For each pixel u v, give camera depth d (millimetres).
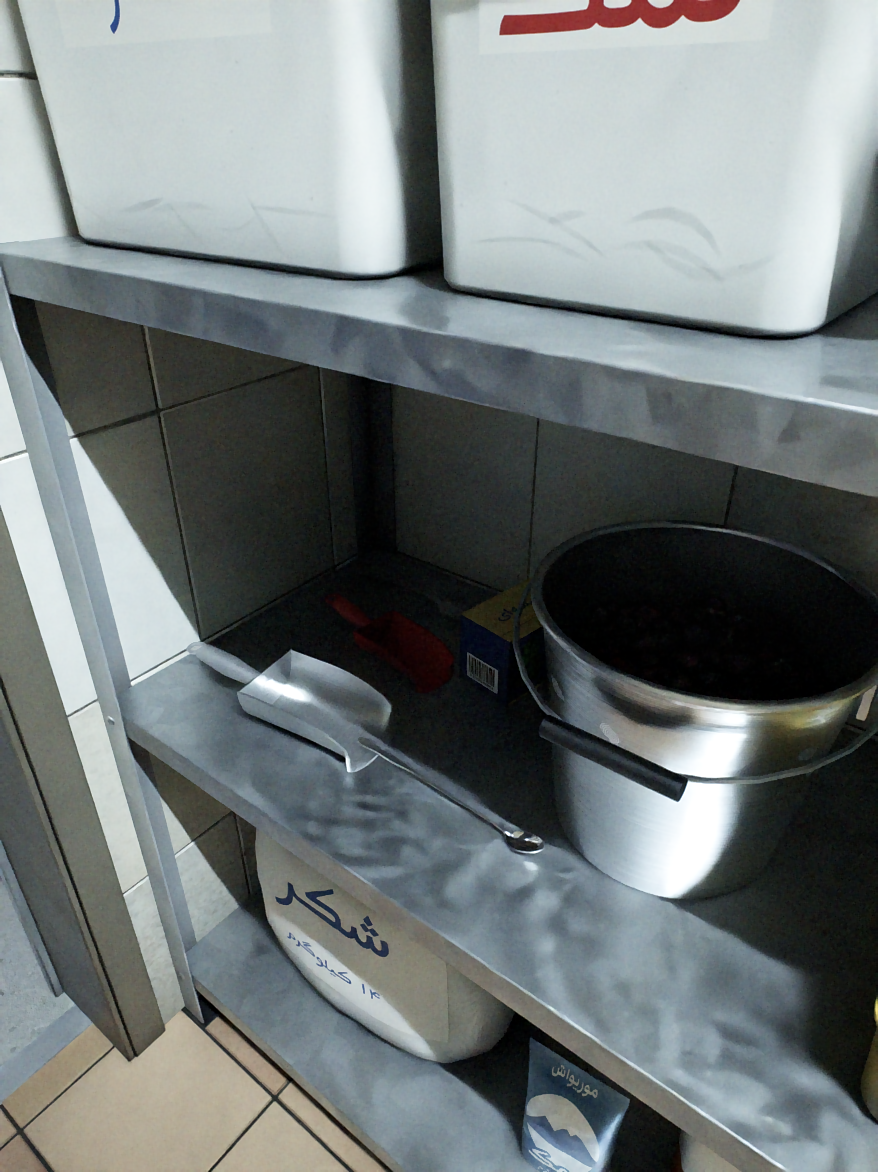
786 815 526
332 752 692
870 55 260
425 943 557
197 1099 918
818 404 253
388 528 986
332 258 425
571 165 330
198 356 720
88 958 855
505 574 903
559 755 570
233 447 787
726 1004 496
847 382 268
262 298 392
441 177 375
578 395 304
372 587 929
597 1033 481
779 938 535
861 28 256
